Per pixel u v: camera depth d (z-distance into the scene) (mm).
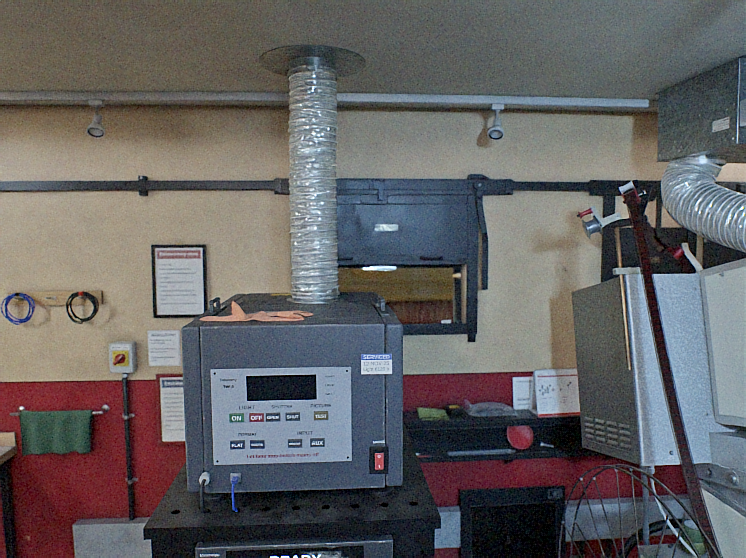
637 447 1725
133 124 2356
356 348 1355
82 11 1360
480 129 2469
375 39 1587
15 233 2355
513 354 2563
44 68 1817
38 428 2349
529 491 2558
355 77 1971
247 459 1352
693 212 1930
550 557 2551
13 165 2332
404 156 2453
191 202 2400
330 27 1492
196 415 1339
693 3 1322
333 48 1653
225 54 1708
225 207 2413
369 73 1923
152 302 2422
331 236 1797
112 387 2438
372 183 2413
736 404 1618
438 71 1901
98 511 2477
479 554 2629
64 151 2343
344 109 2418
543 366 2578
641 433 1710
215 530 1279
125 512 2486
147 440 2468
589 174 2522
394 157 2450
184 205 2399
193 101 2180
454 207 2473
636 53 1700
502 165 2489
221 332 1327
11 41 1557
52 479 2450
